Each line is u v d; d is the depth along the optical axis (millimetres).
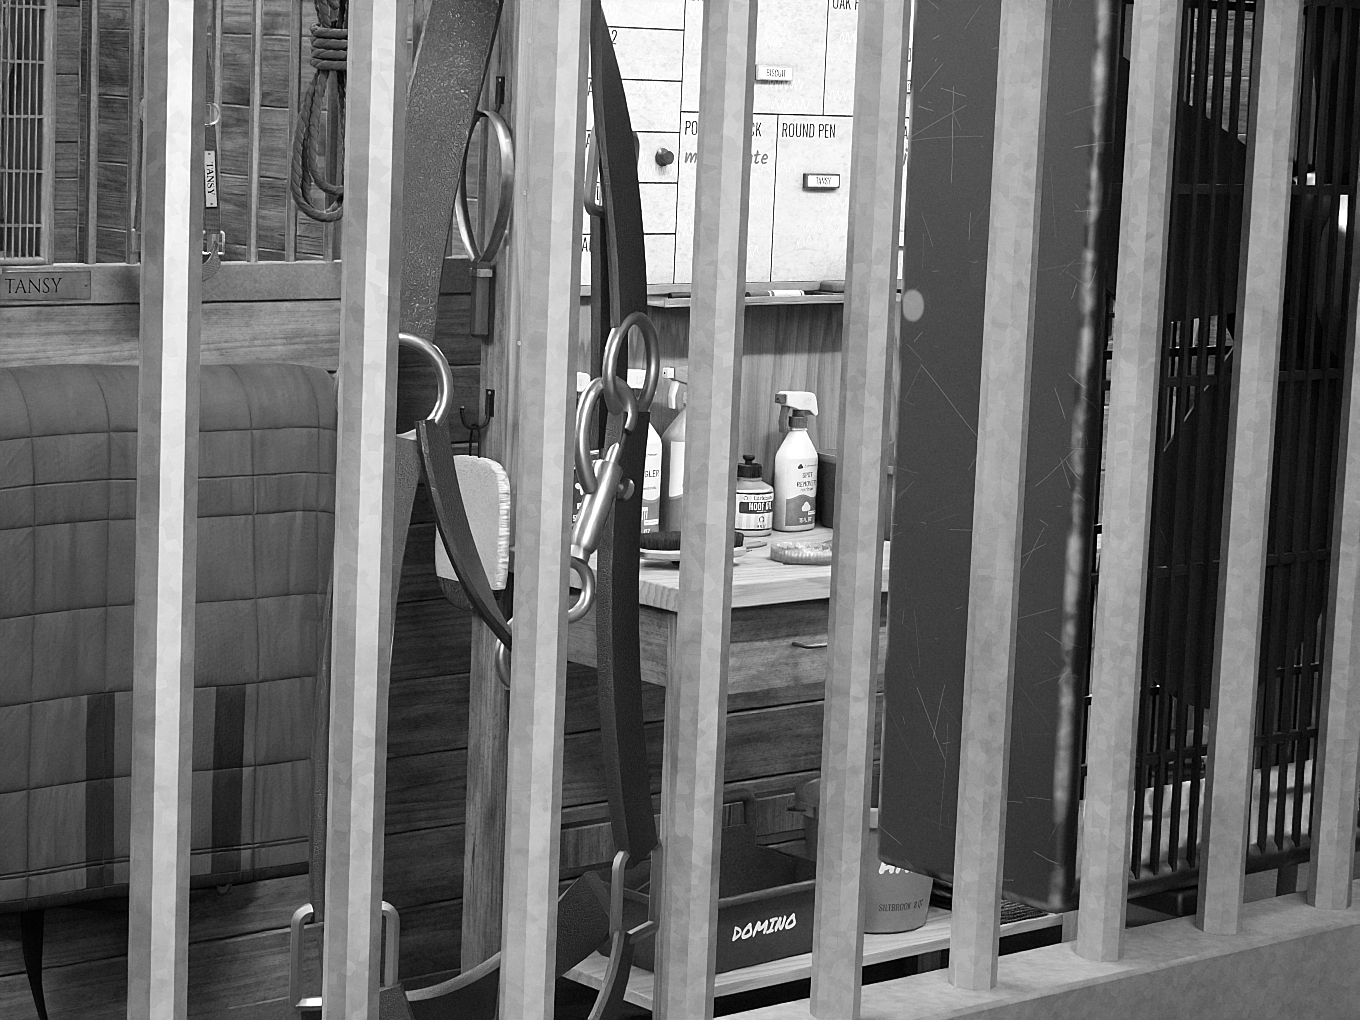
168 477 978
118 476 4811
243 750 4968
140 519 982
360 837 1043
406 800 5573
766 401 5518
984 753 1235
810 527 5507
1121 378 1266
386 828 5553
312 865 1121
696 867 1143
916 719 1376
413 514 5501
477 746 5268
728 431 1123
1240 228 1454
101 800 4834
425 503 5514
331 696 1044
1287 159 1301
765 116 5414
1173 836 1364
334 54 5103
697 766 1137
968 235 1335
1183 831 1424
